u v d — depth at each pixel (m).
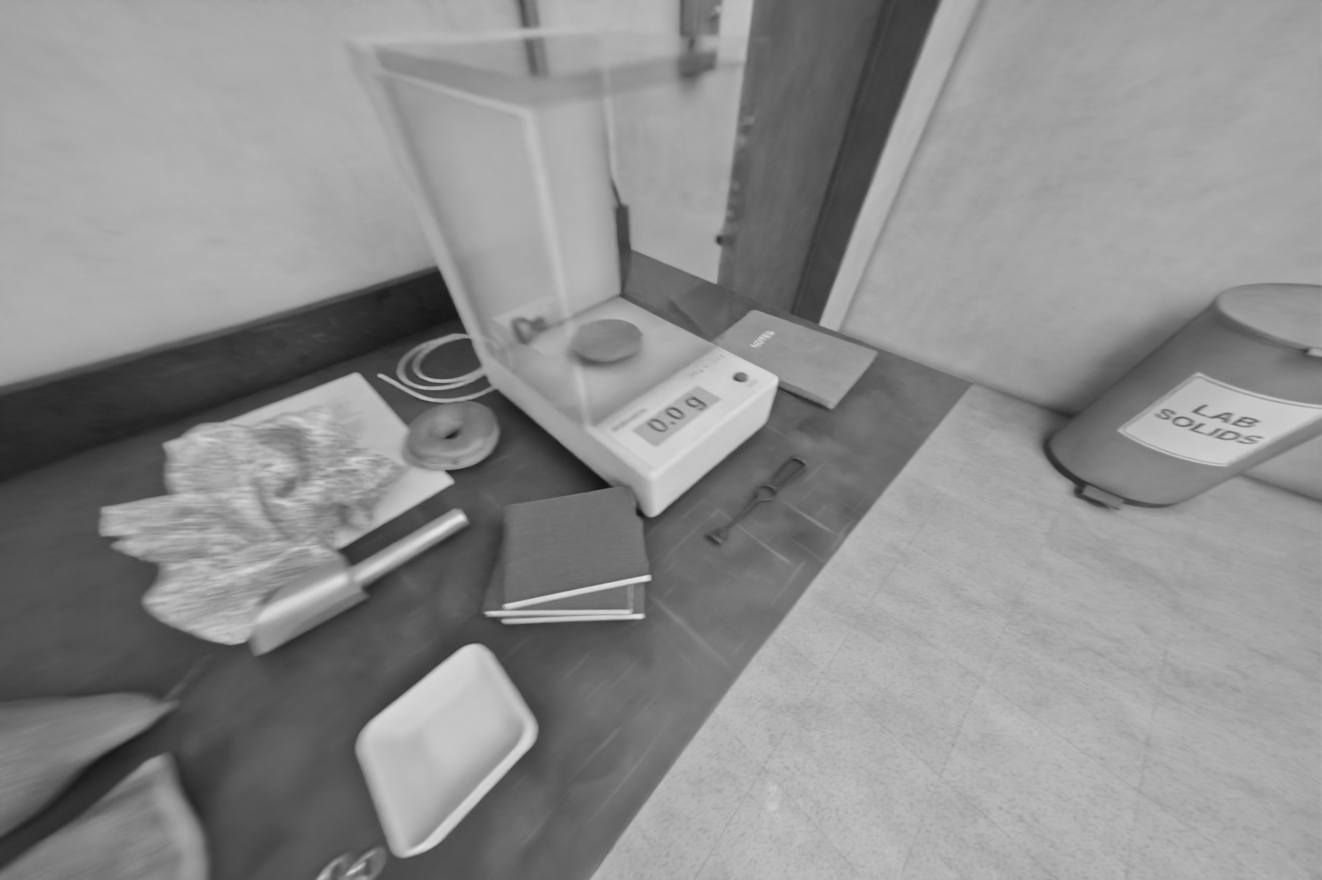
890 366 0.574
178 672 0.331
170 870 0.257
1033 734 1.046
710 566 0.376
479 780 0.253
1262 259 1.303
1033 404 1.839
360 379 0.576
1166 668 1.146
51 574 0.390
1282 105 1.173
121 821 0.258
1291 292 1.189
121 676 0.331
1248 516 1.449
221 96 0.432
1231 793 0.986
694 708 0.302
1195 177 1.300
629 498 0.369
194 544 0.361
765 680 1.121
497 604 0.319
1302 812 0.971
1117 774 1.000
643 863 0.899
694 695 0.307
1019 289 1.675
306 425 0.417
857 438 0.483
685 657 0.325
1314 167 1.189
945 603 1.258
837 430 0.492
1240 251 1.318
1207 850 0.926
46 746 0.266
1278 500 1.489
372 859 0.257
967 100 1.514
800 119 1.300
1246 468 1.304
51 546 0.409
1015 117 1.460
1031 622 1.221
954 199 1.665
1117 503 1.448
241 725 0.305
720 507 0.421
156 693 0.322
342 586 0.366
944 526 1.436
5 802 0.253
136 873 0.254
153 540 0.342
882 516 1.467
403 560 0.372
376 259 0.582
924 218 1.759
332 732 0.300
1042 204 1.518
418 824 0.245
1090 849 0.920
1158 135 1.303
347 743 0.295
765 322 0.639
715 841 0.919
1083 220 1.476
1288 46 1.135
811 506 0.419
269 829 0.269
